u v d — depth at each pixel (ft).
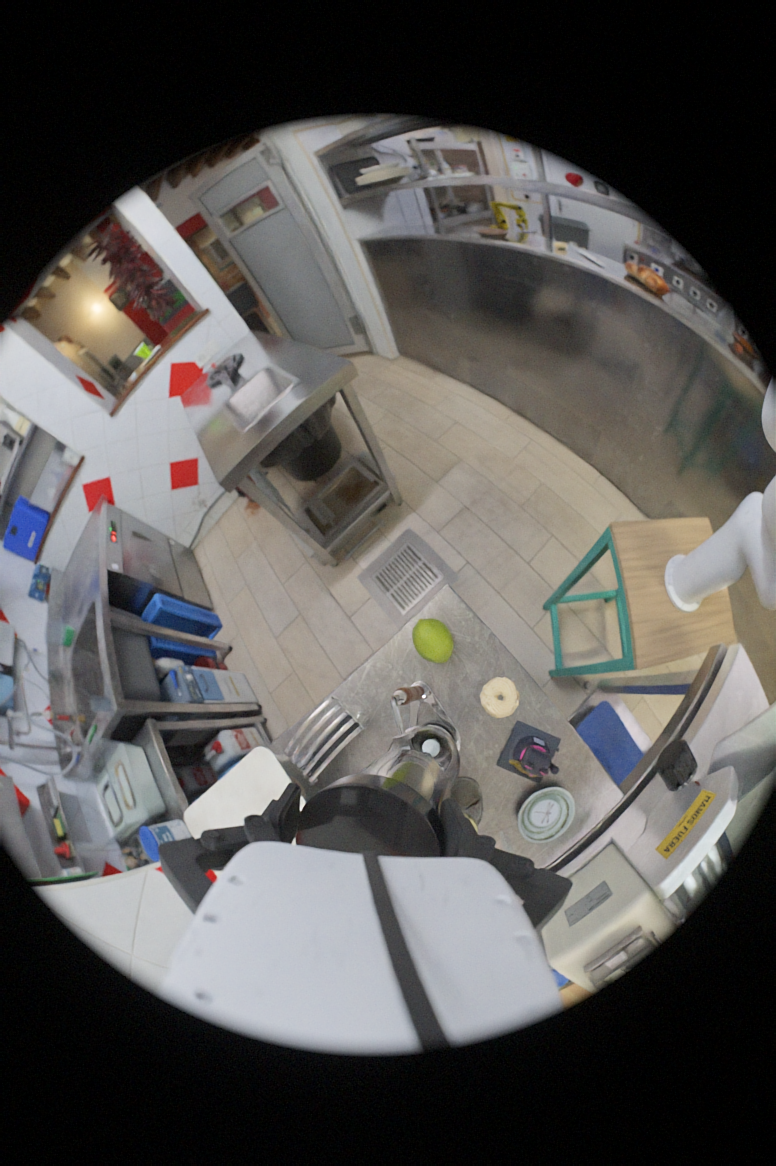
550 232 1.770
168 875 0.193
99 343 5.973
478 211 3.542
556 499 4.224
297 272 4.407
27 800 1.210
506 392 4.601
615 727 2.334
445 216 3.600
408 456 5.354
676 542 1.416
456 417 5.287
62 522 3.662
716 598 1.176
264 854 0.239
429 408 5.561
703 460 1.874
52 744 2.207
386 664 1.612
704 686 0.908
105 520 3.833
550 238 1.869
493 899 0.178
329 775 1.521
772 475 0.845
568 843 0.982
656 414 2.213
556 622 3.388
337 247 3.751
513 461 4.651
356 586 4.933
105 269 3.640
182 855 0.225
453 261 2.809
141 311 6.372
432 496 4.955
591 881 0.666
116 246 1.423
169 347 3.264
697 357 1.122
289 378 2.811
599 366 2.528
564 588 2.871
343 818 0.427
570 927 0.494
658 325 1.313
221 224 2.828
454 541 4.609
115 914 0.472
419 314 4.517
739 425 1.063
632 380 2.216
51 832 1.256
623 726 2.296
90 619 3.189
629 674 3.147
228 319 3.611
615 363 2.265
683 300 0.955
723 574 0.834
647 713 2.858
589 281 1.616
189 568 5.867
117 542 3.946
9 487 2.400
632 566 1.528
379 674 1.608
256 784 1.290
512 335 3.371
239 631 5.477
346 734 1.470
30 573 3.248
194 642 4.492
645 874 0.437
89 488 3.813
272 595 5.441
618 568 1.625
